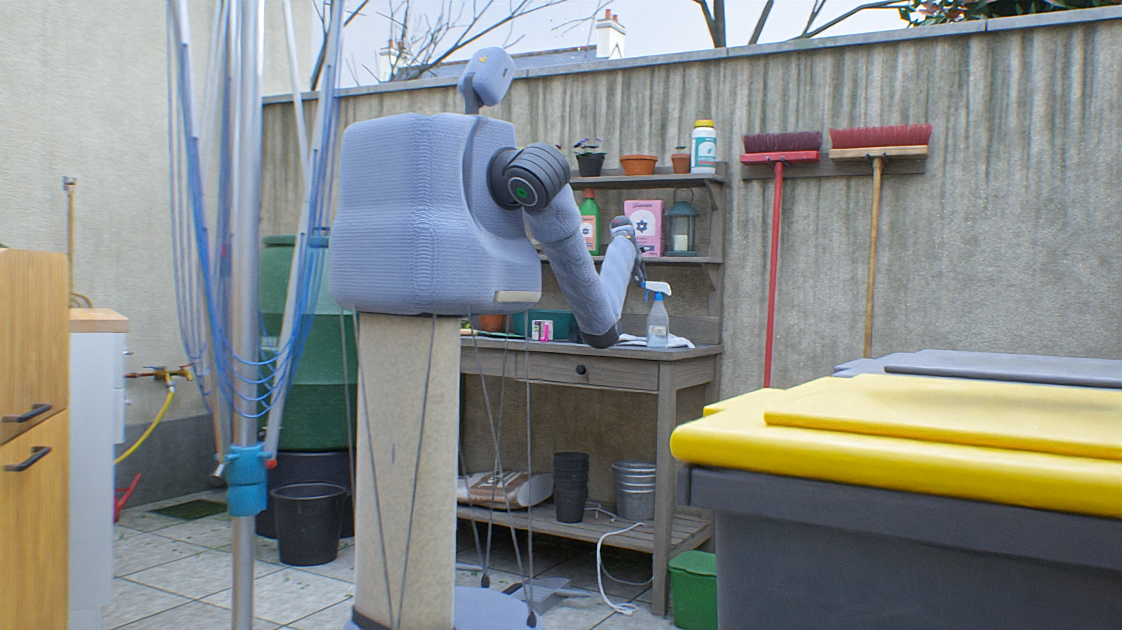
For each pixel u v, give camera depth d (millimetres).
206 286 1775
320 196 4234
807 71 3118
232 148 1996
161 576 3135
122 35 3898
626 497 3234
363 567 2258
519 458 3723
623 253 2791
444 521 2135
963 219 2886
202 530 3707
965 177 2881
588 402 3561
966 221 2882
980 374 1157
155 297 4096
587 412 3564
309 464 3613
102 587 2526
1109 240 2692
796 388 995
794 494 661
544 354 3084
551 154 2160
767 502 671
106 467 2517
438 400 2108
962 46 2877
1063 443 622
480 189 2205
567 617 2860
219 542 3549
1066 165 2743
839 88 3066
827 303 3100
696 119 3319
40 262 1912
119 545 3474
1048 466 585
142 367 4053
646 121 3416
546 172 2136
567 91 3580
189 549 3449
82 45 3743
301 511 3248
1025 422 695
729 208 3264
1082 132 2721
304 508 3248
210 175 4330
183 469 4263
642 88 3422
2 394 1683
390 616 2120
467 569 3118
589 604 2981
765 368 3091
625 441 3486
